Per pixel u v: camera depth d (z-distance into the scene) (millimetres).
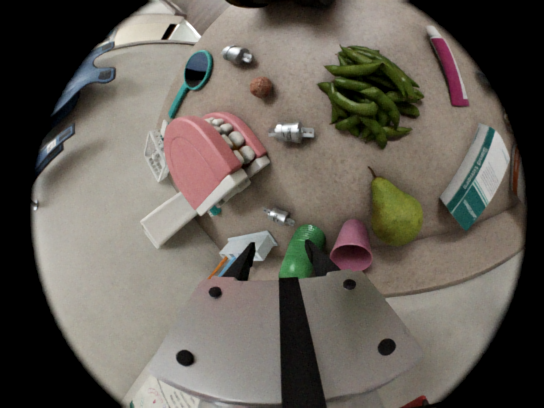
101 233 224
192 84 188
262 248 326
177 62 442
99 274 187
